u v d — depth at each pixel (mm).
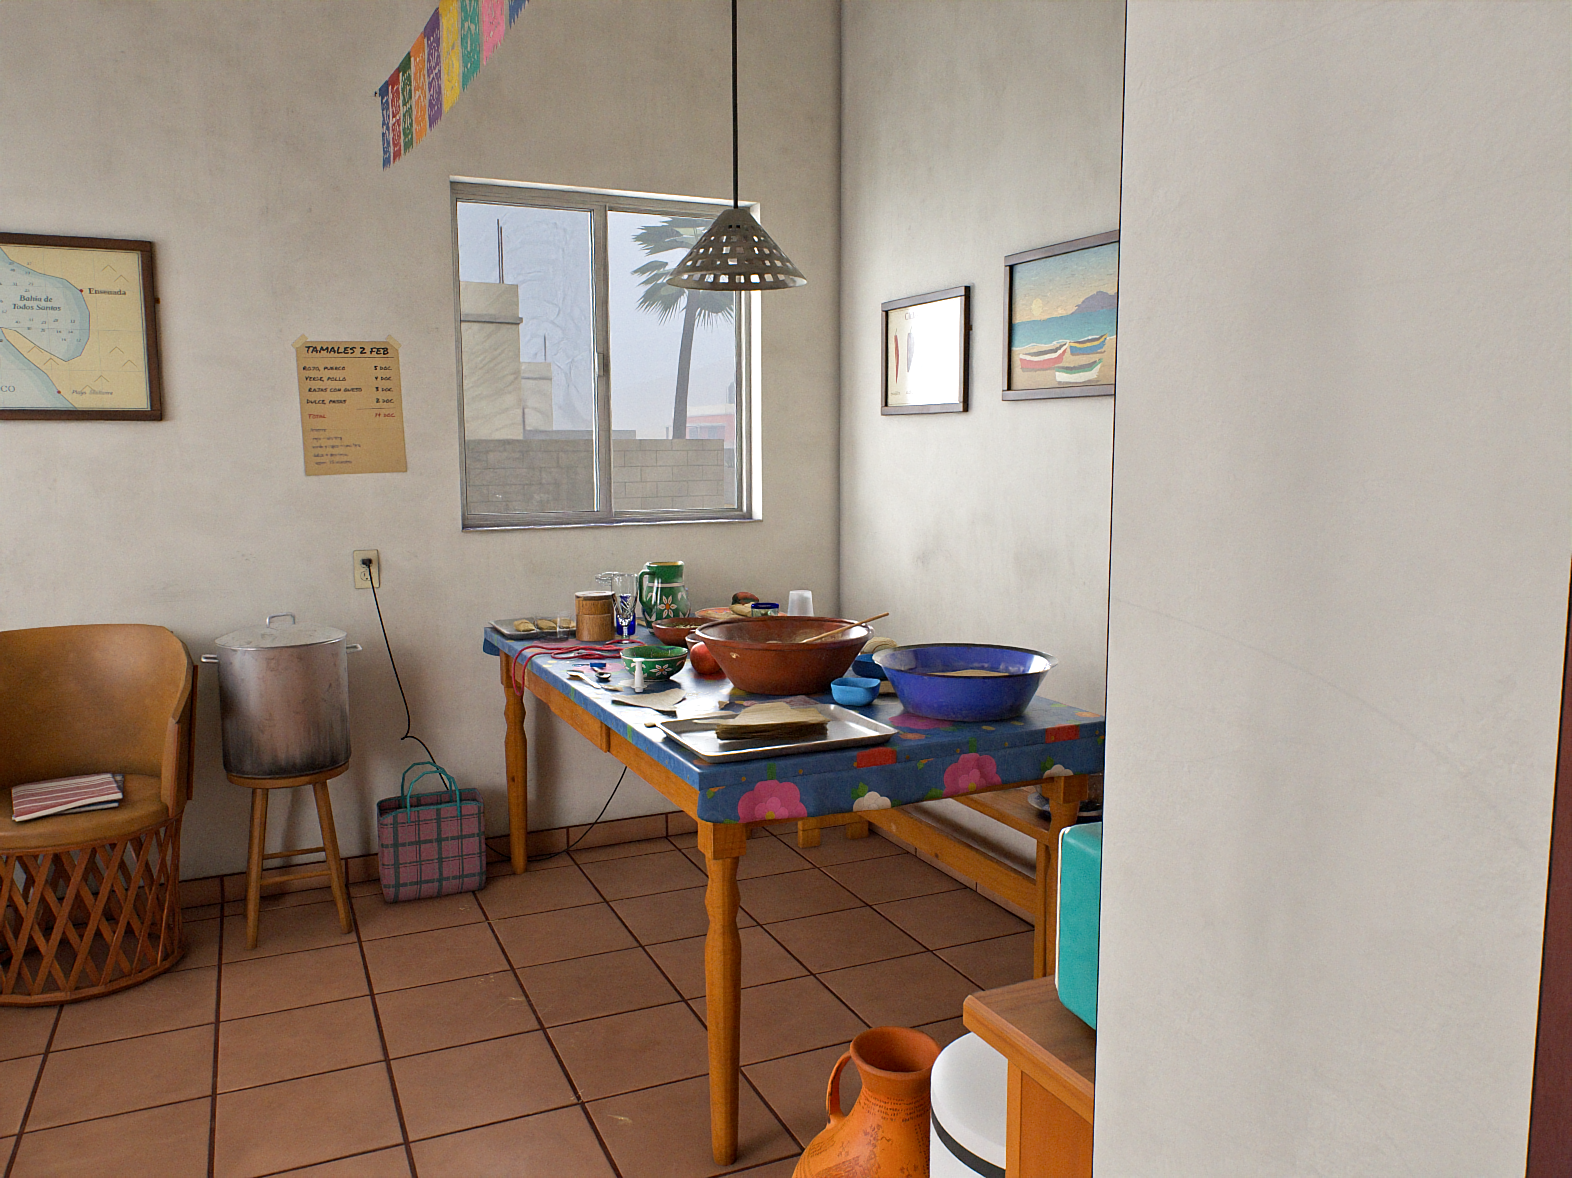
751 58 3886
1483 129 277
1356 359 311
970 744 2276
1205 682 365
